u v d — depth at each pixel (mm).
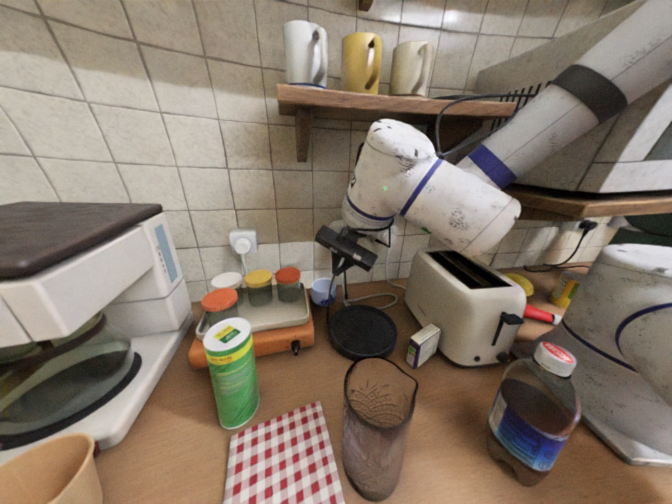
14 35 454
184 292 576
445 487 360
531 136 349
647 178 428
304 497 337
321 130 604
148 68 492
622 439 433
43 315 291
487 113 477
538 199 471
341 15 529
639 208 433
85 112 499
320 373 501
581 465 405
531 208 521
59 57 469
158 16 471
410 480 362
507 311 477
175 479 362
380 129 314
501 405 363
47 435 381
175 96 514
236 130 560
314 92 388
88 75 481
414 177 311
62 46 465
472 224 297
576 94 321
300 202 664
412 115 469
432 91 635
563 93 330
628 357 372
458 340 505
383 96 416
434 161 315
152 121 522
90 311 332
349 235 445
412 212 330
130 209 449
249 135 570
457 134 555
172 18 475
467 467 381
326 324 634
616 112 329
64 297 302
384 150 302
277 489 344
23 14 448
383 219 387
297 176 634
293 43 409
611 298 410
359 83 450
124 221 397
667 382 317
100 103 498
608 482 394
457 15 585
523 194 498
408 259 846
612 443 428
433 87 632
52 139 506
